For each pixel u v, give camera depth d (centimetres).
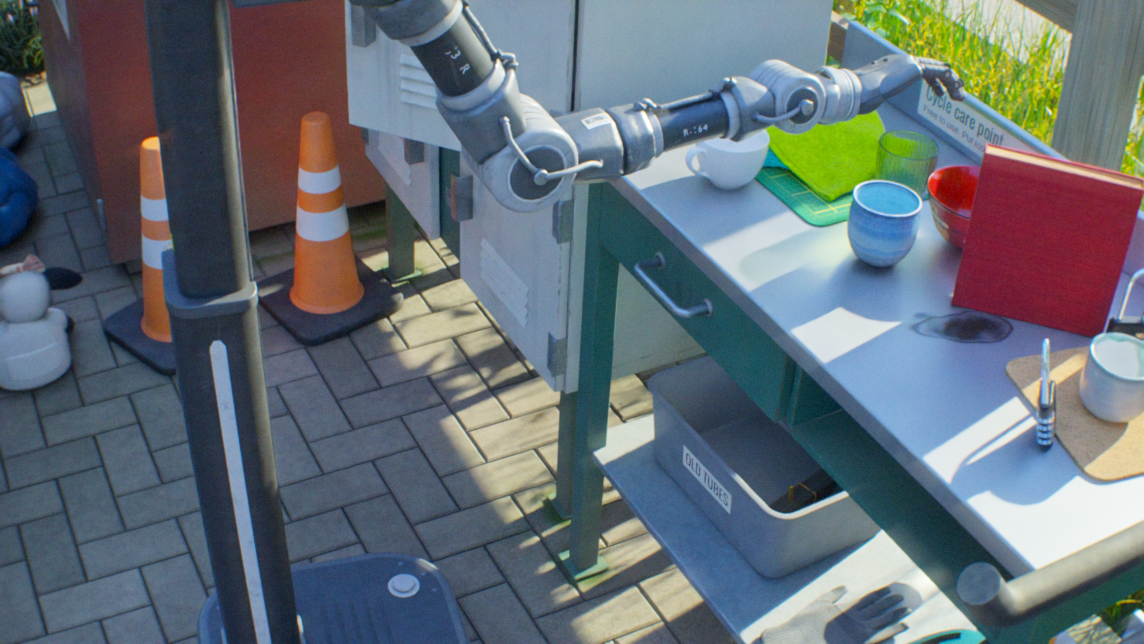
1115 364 146.3
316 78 303.6
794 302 160.3
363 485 257.1
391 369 286.4
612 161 139.4
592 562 241.1
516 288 236.3
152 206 272.0
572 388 234.1
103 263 314.2
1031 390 147.6
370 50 211.6
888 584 202.3
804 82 146.0
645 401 281.4
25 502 246.9
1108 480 135.7
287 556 172.8
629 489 217.9
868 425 145.4
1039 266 154.5
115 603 228.0
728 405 229.3
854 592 200.8
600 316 209.6
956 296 160.4
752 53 213.3
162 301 282.8
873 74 152.4
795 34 215.4
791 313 158.5
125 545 239.8
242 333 148.4
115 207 295.5
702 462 207.7
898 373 149.9
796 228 174.0
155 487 253.1
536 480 260.6
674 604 235.8
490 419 274.6
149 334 288.0
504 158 132.3
